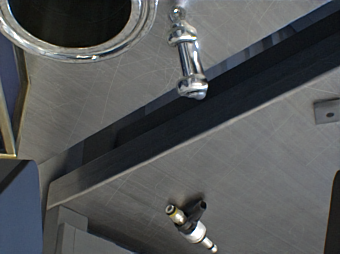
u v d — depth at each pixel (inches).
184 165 16.05
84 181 17.86
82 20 6.76
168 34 10.64
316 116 13.61
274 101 13.46
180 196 17.65
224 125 14.37
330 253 3.70
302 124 14.19
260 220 19.00
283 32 50.25
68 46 6.49
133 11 5.95
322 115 13.56
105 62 12.45
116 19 6.47
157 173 16.48
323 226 19.37
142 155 16.25
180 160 15.83
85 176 17.95
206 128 14.75
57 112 14.08
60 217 18.12
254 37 11.62
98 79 12.95
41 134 14.94
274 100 13.44
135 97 13.48
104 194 17.69
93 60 6.64
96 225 19.69
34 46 6.51
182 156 15.65
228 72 17.05
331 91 13.02
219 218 18.92
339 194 3.56
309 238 20.27
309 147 15.08
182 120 15.65
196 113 15.34
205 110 15.12
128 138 19.33
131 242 20.87
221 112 14.61
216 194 17.48
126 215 18.92
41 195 19.63
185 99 18.00
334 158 15.53
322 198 17.57
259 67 16.12
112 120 14.30
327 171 16.14
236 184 16.91
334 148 15.09
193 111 15.47
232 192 17.34
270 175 16.41
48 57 6.61
